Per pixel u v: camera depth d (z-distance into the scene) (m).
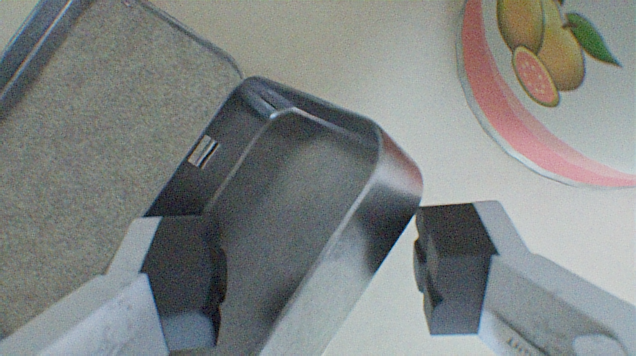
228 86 0.132
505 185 0.127
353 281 0.083
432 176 0.128
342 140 0.108
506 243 0.079
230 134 0.123
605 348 0.060
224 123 0.121
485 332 0.084
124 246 0.083
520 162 0.126
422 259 0.093
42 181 0.131
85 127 0.132
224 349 0.101
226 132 0.123
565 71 0.082
